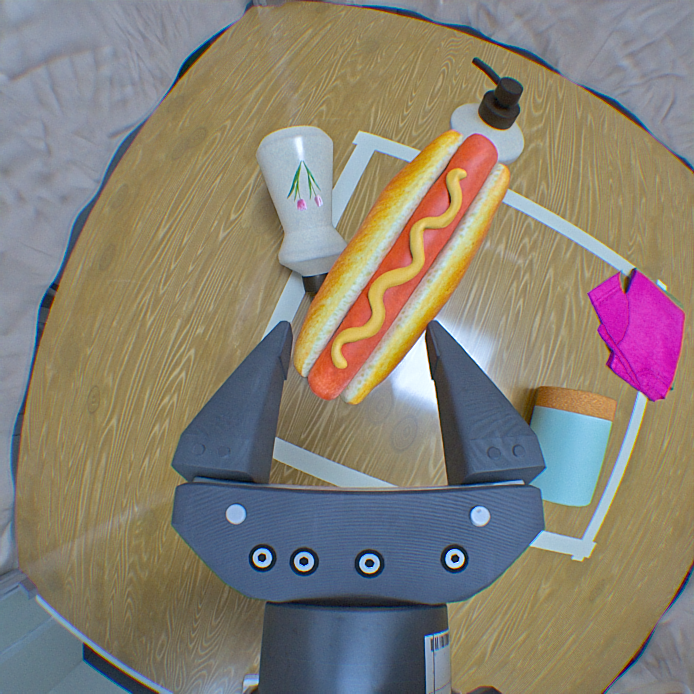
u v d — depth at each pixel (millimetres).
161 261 345
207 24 349
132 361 337
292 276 336
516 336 323
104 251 350
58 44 167
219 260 342
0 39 96
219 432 105
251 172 349
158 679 298
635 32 194
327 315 145
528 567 301
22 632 477
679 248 322
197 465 96
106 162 355
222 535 76
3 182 214
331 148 262
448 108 349
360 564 70
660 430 305
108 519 323
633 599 282
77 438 332
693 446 298
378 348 147
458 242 134
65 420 335
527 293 326
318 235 275
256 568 70
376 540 75
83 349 341
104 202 357
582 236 329
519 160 340
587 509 303
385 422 322
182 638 306
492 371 322
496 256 331
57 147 258
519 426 102
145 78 314
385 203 140
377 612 57
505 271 329
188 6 292
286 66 364
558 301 324
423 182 131
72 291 348
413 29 365
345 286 142
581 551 298
